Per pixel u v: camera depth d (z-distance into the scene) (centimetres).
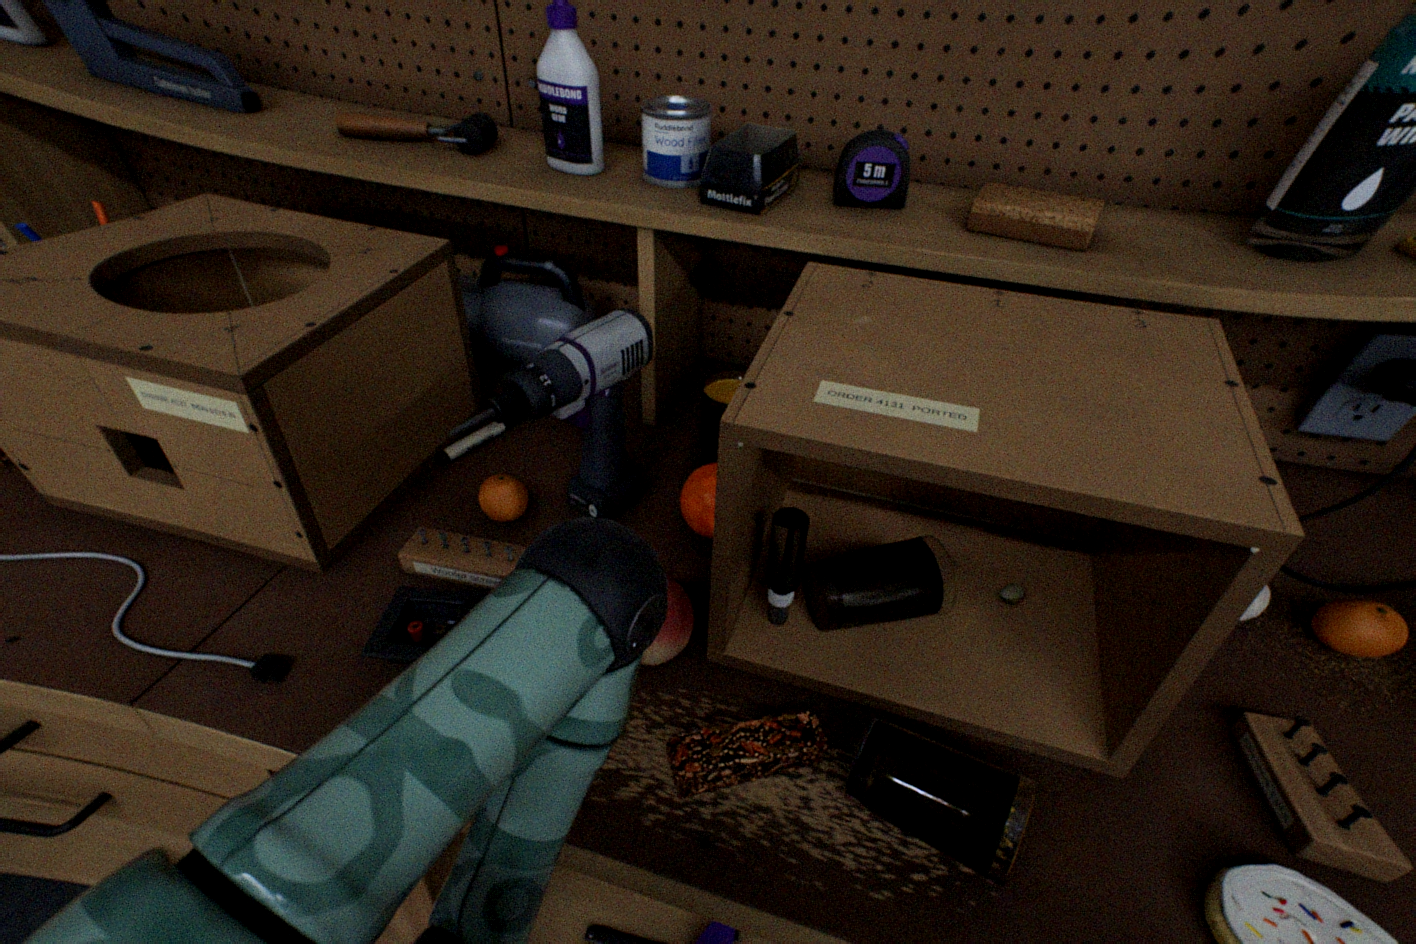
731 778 59.1
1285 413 91.4
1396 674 71.5
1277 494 47.9
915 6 78.2
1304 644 73.4
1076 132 80.5
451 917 38.3
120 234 80.1
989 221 75.3
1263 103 75.8
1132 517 47.5
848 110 85.4
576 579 33.1
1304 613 76.3
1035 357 60.1
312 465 71.3
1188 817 59.9
